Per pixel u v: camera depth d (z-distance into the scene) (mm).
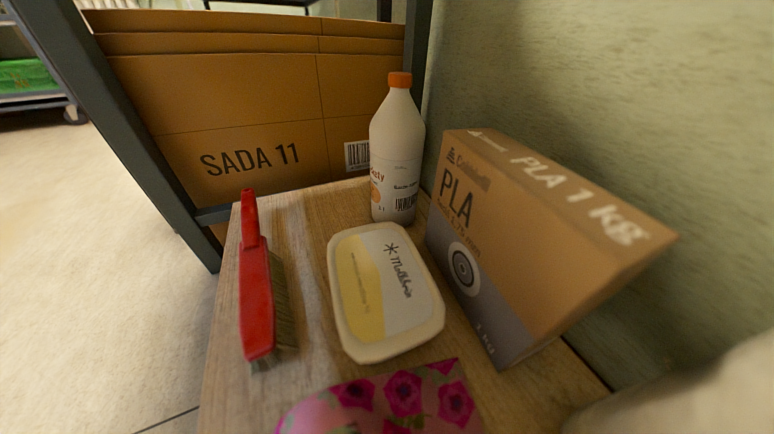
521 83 338
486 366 246
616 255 120
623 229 139
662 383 132
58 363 348
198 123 385
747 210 173
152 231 611
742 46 157
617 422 142
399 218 395
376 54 453
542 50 298
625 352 284
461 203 257
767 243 166
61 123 1224
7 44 1202
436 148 592
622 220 147
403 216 395
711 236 196
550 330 167
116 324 411
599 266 126
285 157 504
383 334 202
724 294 194
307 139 500
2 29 1161
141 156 333
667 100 204
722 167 181
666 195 220
